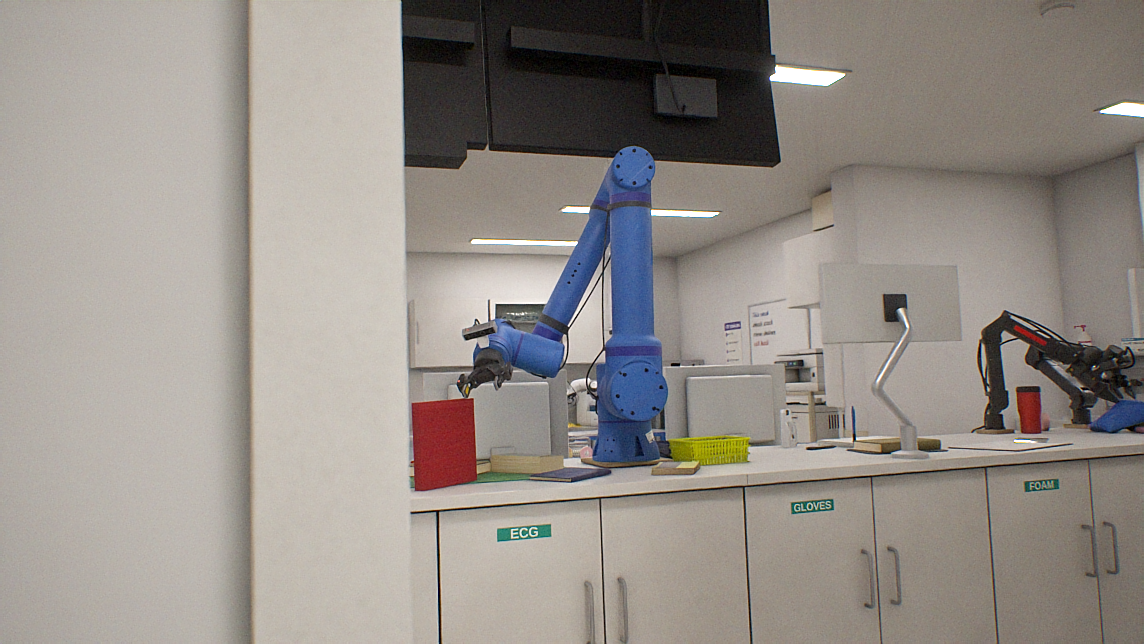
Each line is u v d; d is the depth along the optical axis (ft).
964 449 8.349
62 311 1.044
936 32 10.533
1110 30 10.656
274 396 1.054
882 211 17.069
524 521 6.317
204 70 1.121
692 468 6.888
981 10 9.937
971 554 7.612
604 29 8.209
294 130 1.088
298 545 1.048
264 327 1.057
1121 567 8.173
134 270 1.074
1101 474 8.190
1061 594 7.907
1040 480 7.938
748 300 24.109
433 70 7.549
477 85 7.655
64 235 1.052
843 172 17.202
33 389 1.027
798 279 19.616
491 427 8.890
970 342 17.510
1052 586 7.880
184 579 1.063
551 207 20.040
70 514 1.029
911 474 7.476
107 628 1.031
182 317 1.087
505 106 7.700
